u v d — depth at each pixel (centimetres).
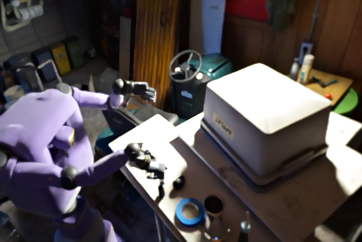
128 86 120.2
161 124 156.0
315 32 204.0
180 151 135.2
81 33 566.1
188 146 137.1
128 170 133.2
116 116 183.0
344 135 124.9
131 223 229.7
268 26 222.6
